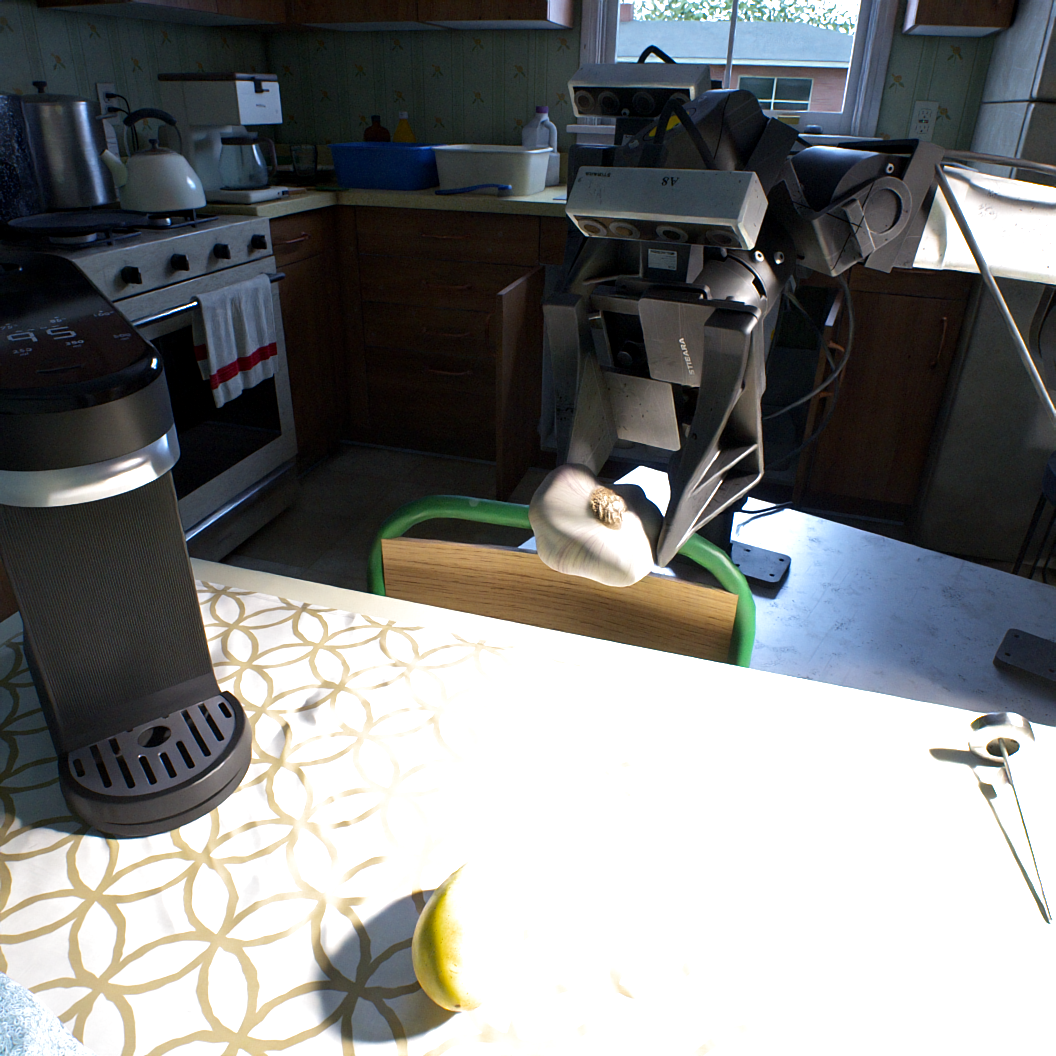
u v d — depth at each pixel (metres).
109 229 1.664
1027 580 0.914
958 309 2.142
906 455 2.362
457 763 0.569
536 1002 0.417
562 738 0.594
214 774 0.518
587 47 2.622
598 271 0.513
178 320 1.840
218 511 2.095
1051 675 0.743
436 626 0.718
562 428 0.420
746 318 0.354
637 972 0.432
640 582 0.732
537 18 2.365
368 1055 0.390
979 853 0.506
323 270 2.554
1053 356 0.567
